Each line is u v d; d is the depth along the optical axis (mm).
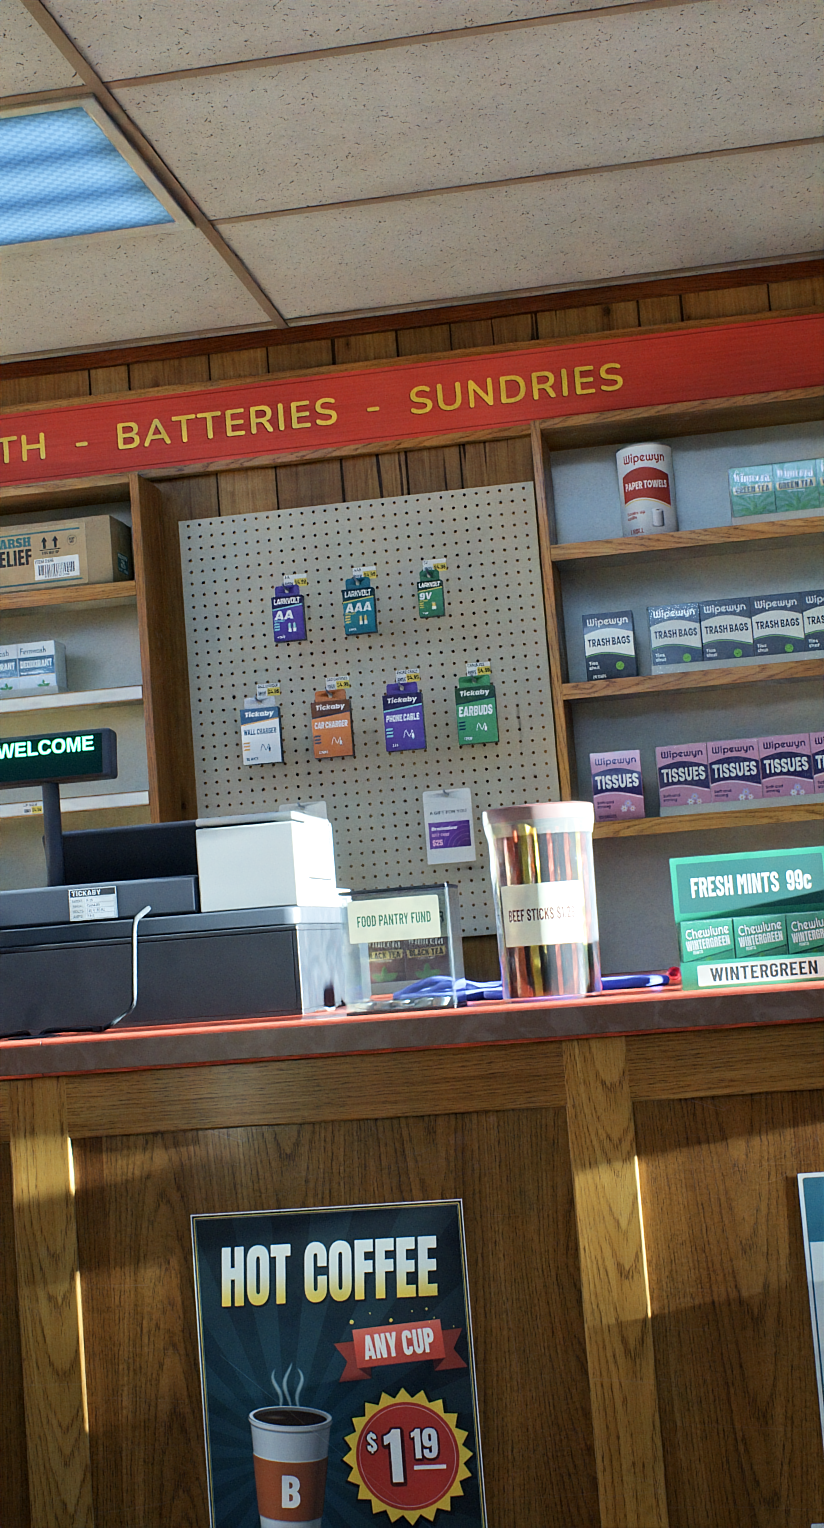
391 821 4151
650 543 3924
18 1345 2158
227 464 4265
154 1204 2148
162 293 4012
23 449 4341
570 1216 2077
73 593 4147
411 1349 2090
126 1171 2156
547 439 4067
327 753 4083
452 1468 2073
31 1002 2356
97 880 2562
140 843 2540
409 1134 2111
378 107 3206
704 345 4123
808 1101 2049
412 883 4132
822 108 3351
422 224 3747
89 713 4286
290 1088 2130
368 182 3517
